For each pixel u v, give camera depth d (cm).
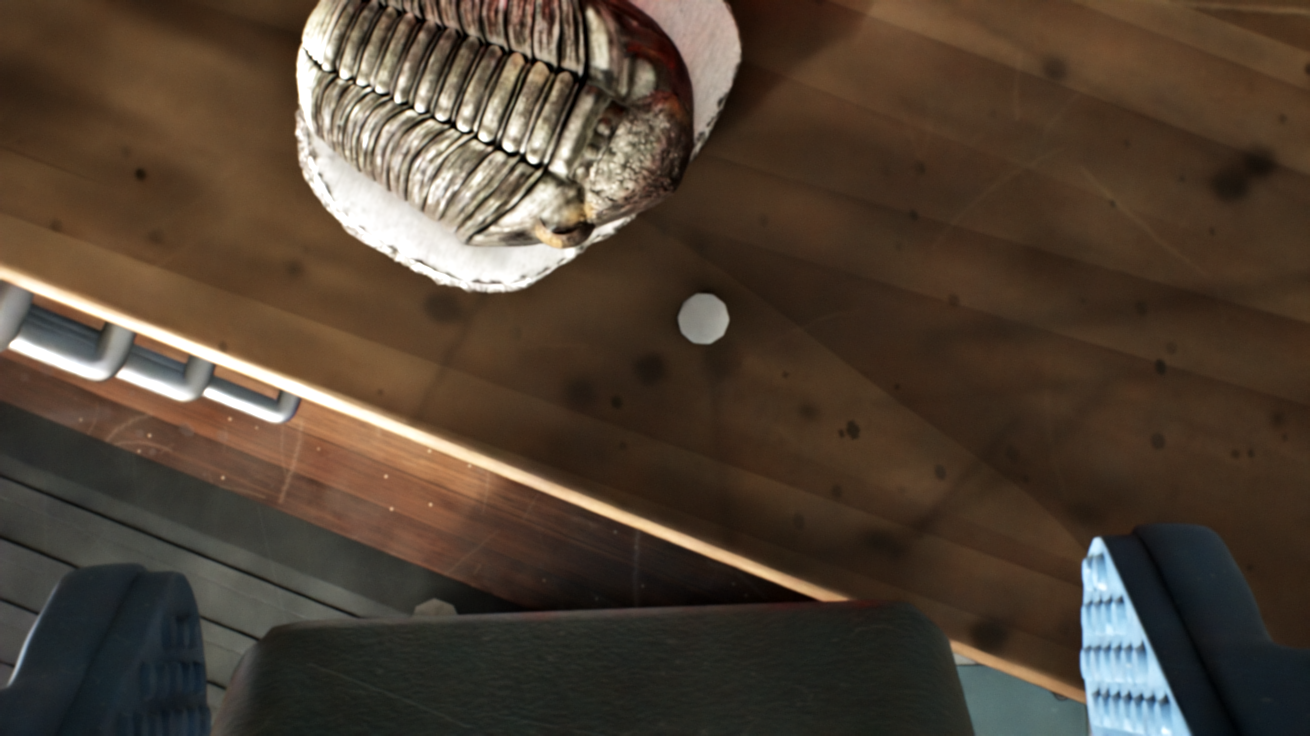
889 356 53.2
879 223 53.4
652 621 10.1
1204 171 53.3
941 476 53.0
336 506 143.4
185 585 19.8
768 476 53.1
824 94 53.6
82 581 19.2
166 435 144.0
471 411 53.3
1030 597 52.7
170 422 144.0
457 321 53.5
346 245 53.7
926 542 52.9
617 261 53.5
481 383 53.4
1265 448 52.8
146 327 53.7
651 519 53.0
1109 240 53.2
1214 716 16.3
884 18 53.7
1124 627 18.2
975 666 116.4
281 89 53.9
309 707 9.5
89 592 18.9
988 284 53.2
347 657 9.9
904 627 10.0
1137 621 17.8
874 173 53.4
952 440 53.0
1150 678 17.3
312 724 9.3
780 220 53.4
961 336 53.2
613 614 10.2
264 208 53.8
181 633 19.3
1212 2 53.5
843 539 52.9
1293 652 17.0
